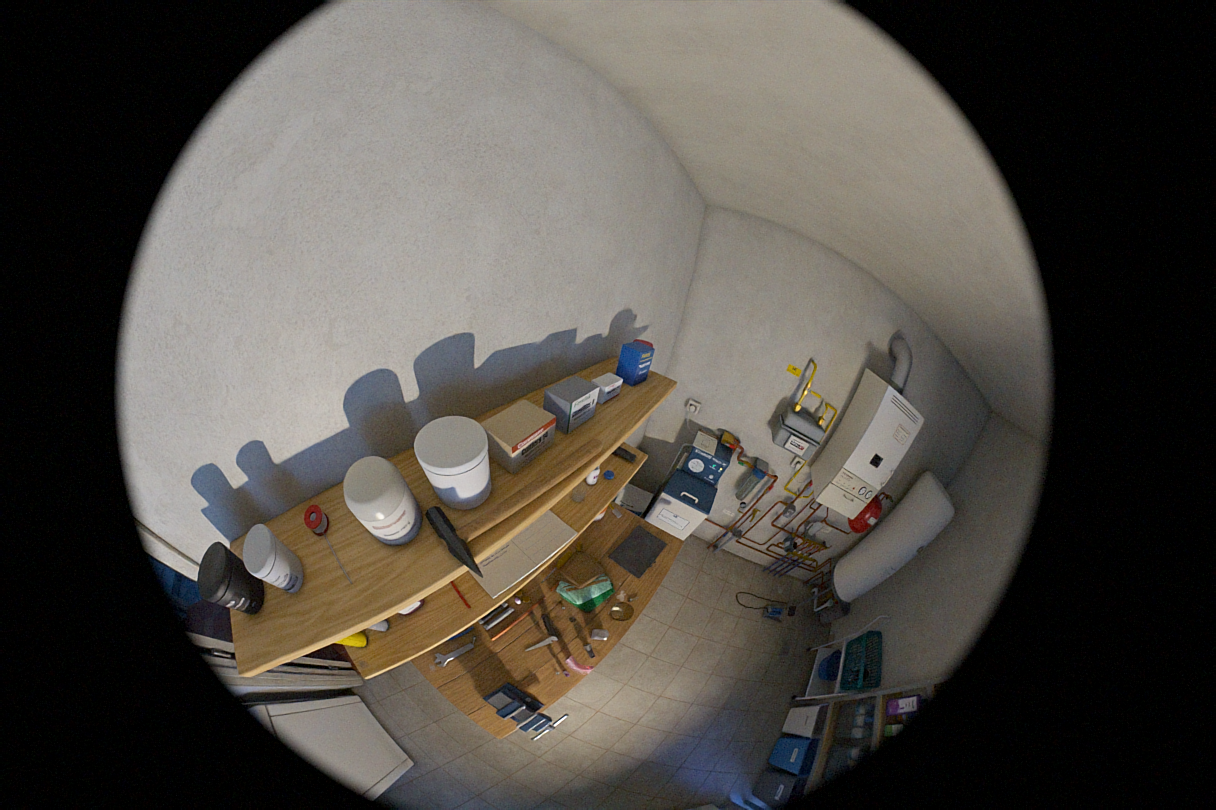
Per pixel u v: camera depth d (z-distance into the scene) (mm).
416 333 281
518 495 290
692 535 1824
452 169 187
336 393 196
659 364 1350
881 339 544
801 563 1101
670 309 1129
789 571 1206
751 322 1129
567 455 398
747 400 1280
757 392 1225
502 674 314
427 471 223
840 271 637
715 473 1286
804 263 787
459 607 312
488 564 433
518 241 347
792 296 914
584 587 698
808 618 630
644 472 1957
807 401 1015
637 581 775
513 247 346
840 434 814
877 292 479
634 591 730
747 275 1046
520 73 102
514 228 327
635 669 707
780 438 1055
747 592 1184
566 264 462
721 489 1551
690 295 1304
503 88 118
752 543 1455
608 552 902
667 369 1562
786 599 962
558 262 443
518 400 514
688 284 1238
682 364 1487
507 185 268
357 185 99
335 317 166
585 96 209
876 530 480
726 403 1375
